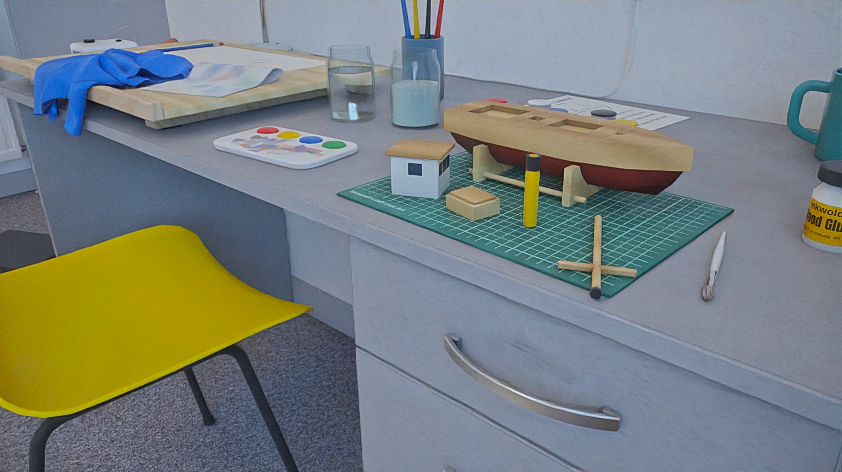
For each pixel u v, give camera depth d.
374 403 0.676
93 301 1.040
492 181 0.663
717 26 0.903
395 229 0.561
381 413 0.673
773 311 0.429
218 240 1.647
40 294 1.048
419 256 0.537
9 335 0.950
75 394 0.796
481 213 0.570
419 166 0.610
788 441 0.383
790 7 0.837
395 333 0.613
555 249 0.513
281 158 0.727
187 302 1.028
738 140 0.801
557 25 1.069
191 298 1.039
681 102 0.970
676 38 0.946
